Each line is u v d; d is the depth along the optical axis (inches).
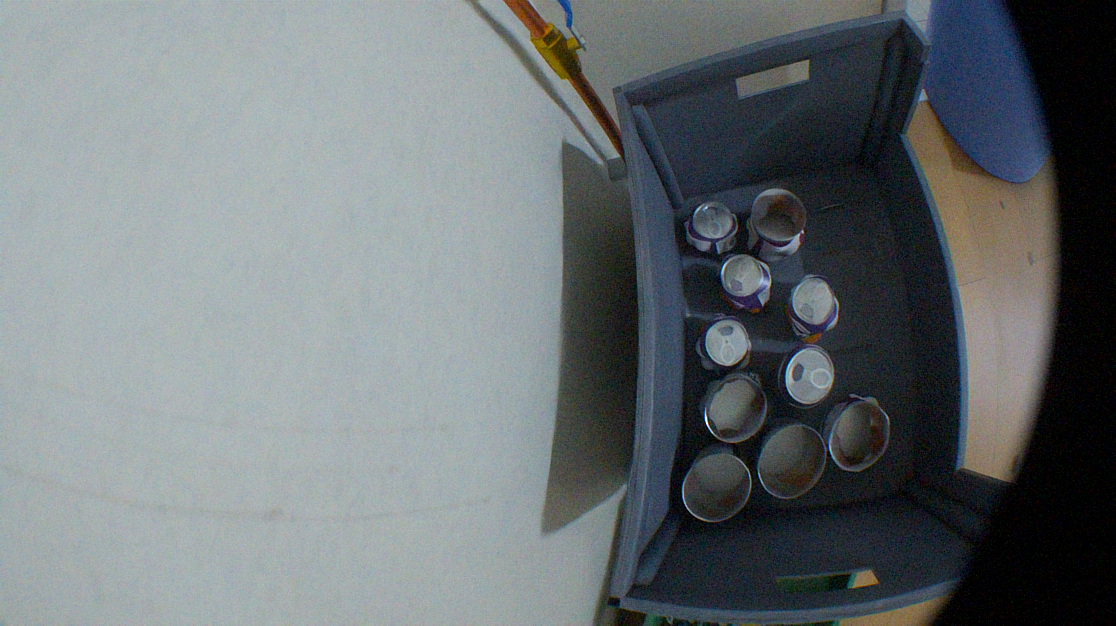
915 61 4.08
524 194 13.30
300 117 6.86
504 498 9.75
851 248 10.82
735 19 14.08
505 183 12.41
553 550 11.51
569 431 13.44
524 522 10.32
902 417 6.24
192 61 5.04
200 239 5.08
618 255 21.40
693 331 16.17
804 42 7.15
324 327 6.62
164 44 4.56
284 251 6.27
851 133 9.73
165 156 4.68
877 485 5.93
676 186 16.89
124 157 4.09
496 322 10.76
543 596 10.57
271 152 6.29
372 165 8.17
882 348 8.26
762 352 13.13
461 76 11.55
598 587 14.93
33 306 2.66
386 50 9.04
